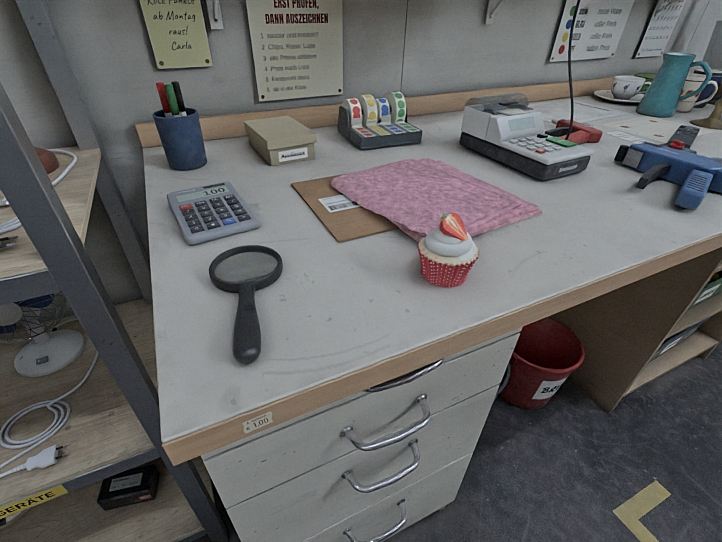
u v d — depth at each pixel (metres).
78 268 0.448
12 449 0.657
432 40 0.964
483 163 0.750
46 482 0.614
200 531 0.902
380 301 0.409
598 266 0.467
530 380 1.212
